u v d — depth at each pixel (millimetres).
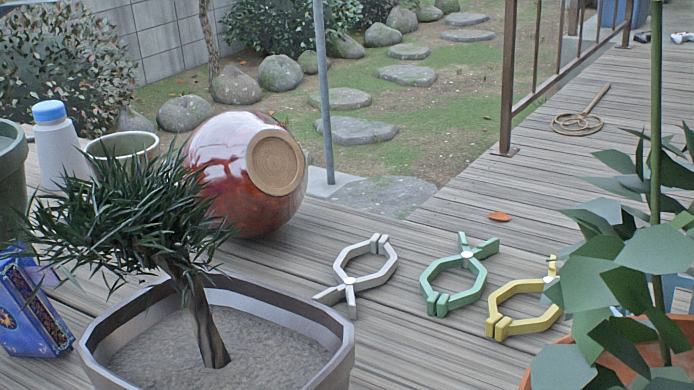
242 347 524
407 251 733
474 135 4028
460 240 721
